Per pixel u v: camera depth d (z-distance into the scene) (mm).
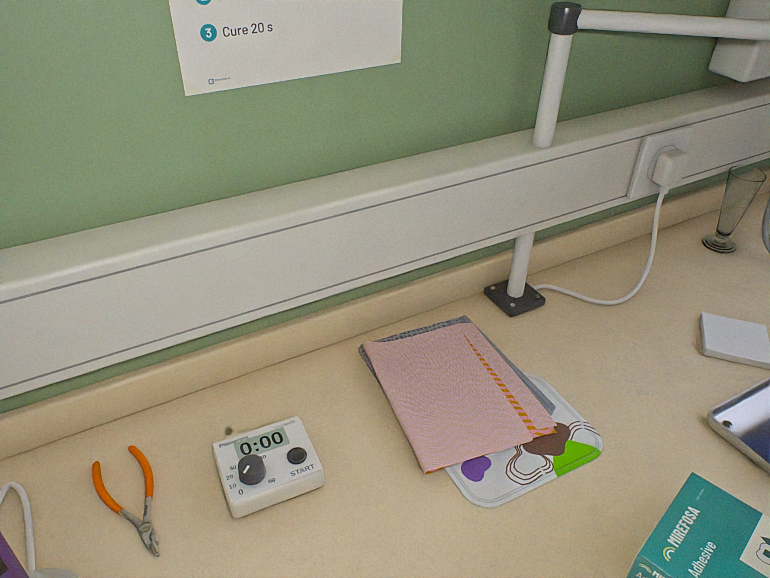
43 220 523
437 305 820
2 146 478
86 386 632
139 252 518
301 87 573
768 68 817
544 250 871
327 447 639
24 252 513
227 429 655
